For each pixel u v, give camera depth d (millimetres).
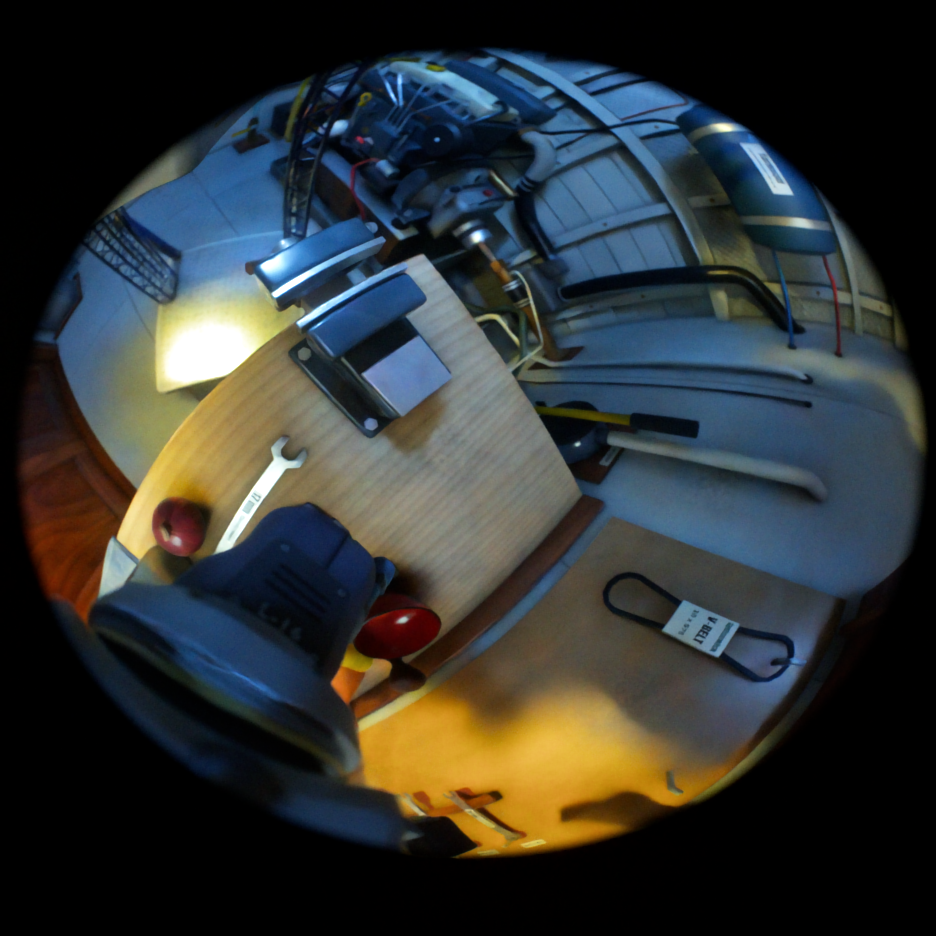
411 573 351
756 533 257
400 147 364
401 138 333
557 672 275
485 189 611
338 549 95
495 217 918
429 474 334
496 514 406
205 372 611
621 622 291
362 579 93
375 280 160
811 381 292
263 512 238
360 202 612
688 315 812
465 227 747
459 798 99
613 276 807
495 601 426
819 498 190
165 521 138
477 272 1094
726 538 290
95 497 342
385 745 232
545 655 307
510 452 393
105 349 350
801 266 229
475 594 427
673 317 875
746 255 399
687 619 216
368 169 469
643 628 265
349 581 86
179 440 175
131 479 566
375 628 314
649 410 599
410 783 144
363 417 267
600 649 274
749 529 270
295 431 244
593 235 785
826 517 165
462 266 1111
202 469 194
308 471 259
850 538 104
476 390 342
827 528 155
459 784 137
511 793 104
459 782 141
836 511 152
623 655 249
